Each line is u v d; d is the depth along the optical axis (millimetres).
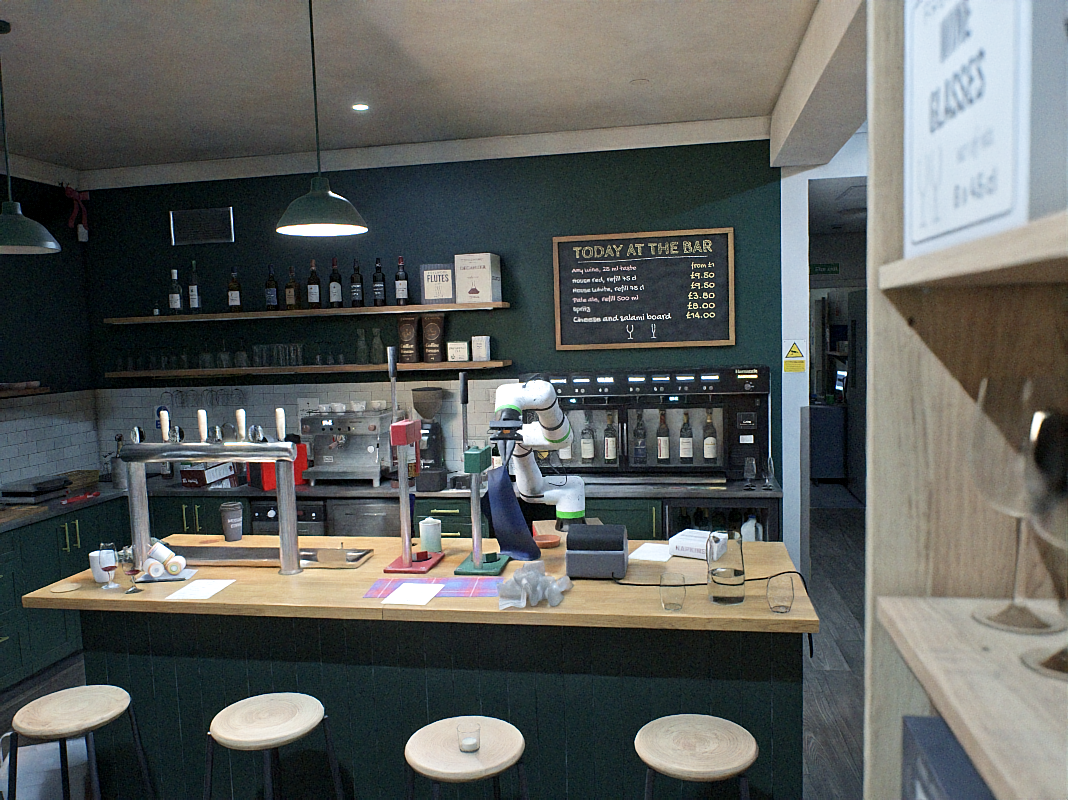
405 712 2895
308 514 4881
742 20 3196
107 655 3092
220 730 2393
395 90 3960
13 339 5038
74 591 2876
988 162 582
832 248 7684
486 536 4671
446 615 2564
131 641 3067
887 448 855
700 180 4866
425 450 5066
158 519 5048
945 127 668
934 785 728
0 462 4913
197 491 4938
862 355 8093
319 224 2658
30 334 5172
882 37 817
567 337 5090
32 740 3814
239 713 2501
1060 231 433
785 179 4780
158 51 3307
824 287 7731
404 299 5057
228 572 3055
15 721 2488
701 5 3033
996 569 848
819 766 3368
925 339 838
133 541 3107
